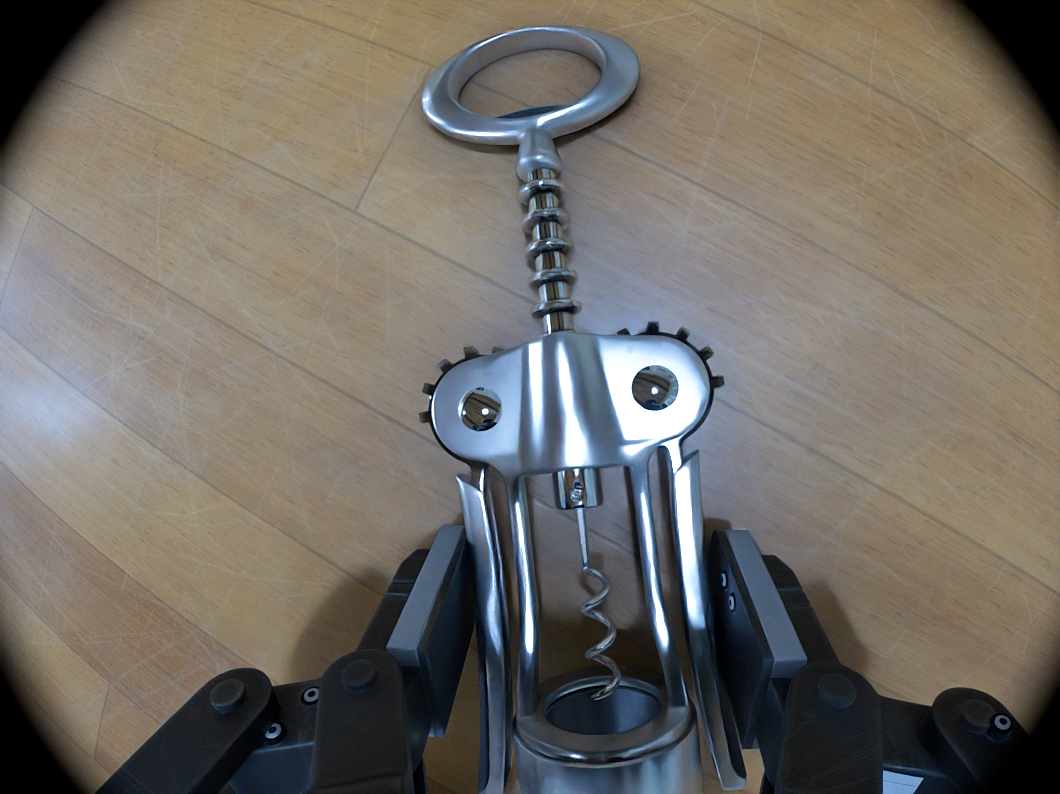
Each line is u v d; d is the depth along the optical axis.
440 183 0.121
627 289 0.117
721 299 0.114
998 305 0.106
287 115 0.126
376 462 0.127
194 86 0.129
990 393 0.107
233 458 0.132
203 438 0.133
